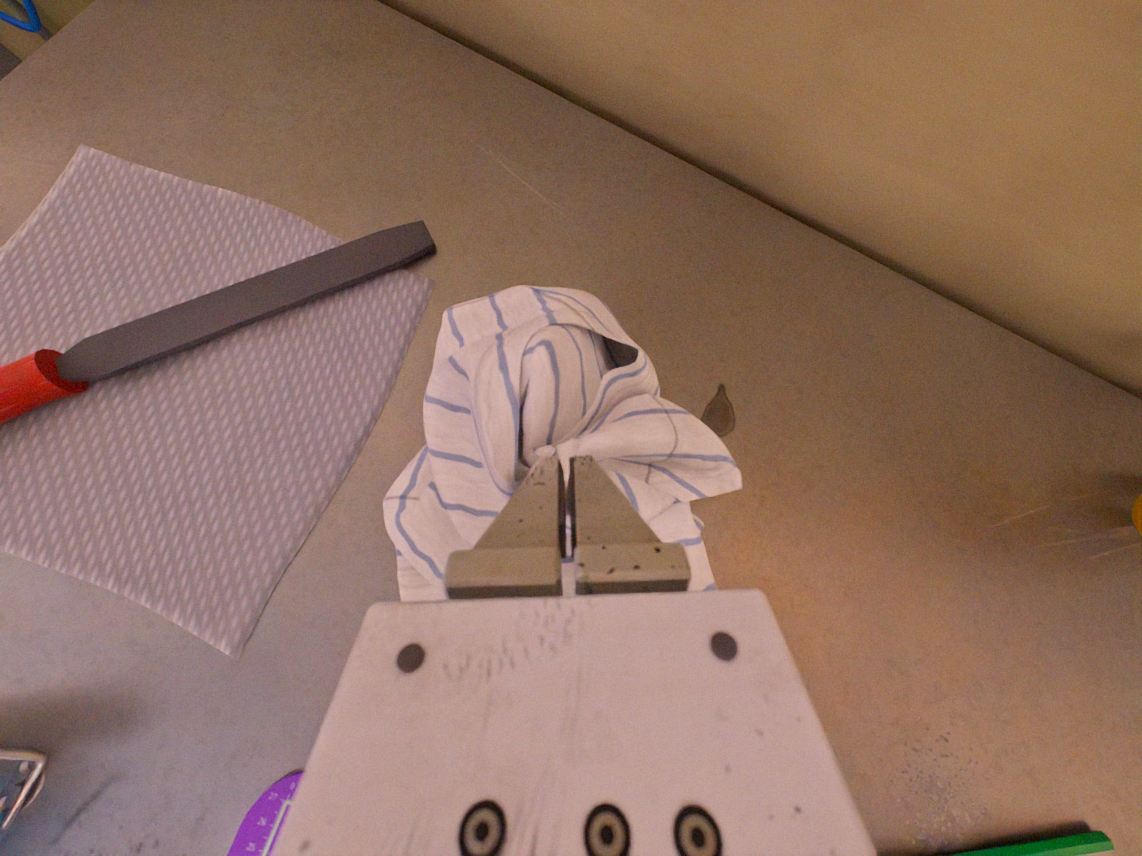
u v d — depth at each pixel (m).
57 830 0.185
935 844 0.203
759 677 0.088
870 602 0.226
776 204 0.289
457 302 0.249
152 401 0.226
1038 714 0.218
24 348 0.228
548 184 0.270
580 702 0.085
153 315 0.223
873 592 0.227
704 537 0.228
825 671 0.217
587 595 0.106
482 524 0.197
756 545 0.229
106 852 0.184
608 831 0.069
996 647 0.224
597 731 0.081
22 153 0.254
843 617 0.223
